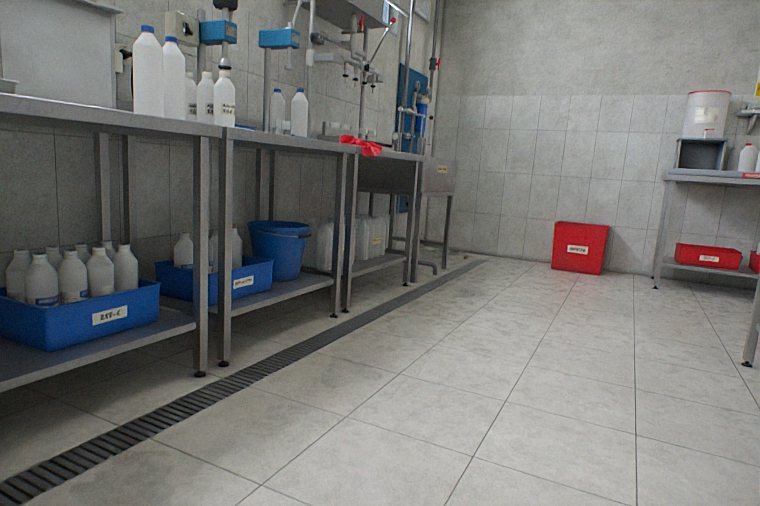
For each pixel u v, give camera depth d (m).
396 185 3.432
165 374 1.761
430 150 5.015
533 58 4.516
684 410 1.745
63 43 1.564
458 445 1.424
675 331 2.708
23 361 1.315
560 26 4.384
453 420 1.567
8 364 1.291
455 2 4.761
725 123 3.947
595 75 4.311
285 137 1.942
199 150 1.615
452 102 4.897
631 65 4.182
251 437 1.395
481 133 4.810
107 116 1.284
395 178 3.429
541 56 4.484
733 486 1.312
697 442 1.529
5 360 1.313
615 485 1.283
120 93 1.974
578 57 4.352
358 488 1.203
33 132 1.711
